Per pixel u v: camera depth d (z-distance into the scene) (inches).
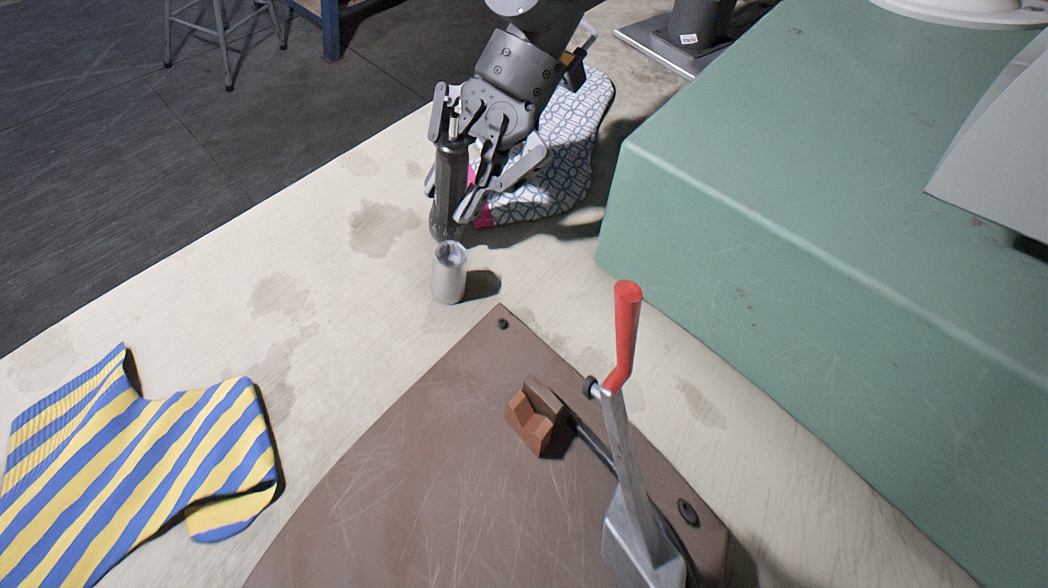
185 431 16.72
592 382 13.47
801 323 16.38
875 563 16.16
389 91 88.18
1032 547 15.35
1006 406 14.34
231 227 22.90
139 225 66.19
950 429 15.18
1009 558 15.73
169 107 84.43
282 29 103.53
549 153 20.00
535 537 14.60
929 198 17.26
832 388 16.53
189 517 15.41
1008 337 14.37
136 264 61.77
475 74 22.37
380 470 15.41
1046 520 14.95
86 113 83.00
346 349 18.77
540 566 14.31
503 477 15.36
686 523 15.14
